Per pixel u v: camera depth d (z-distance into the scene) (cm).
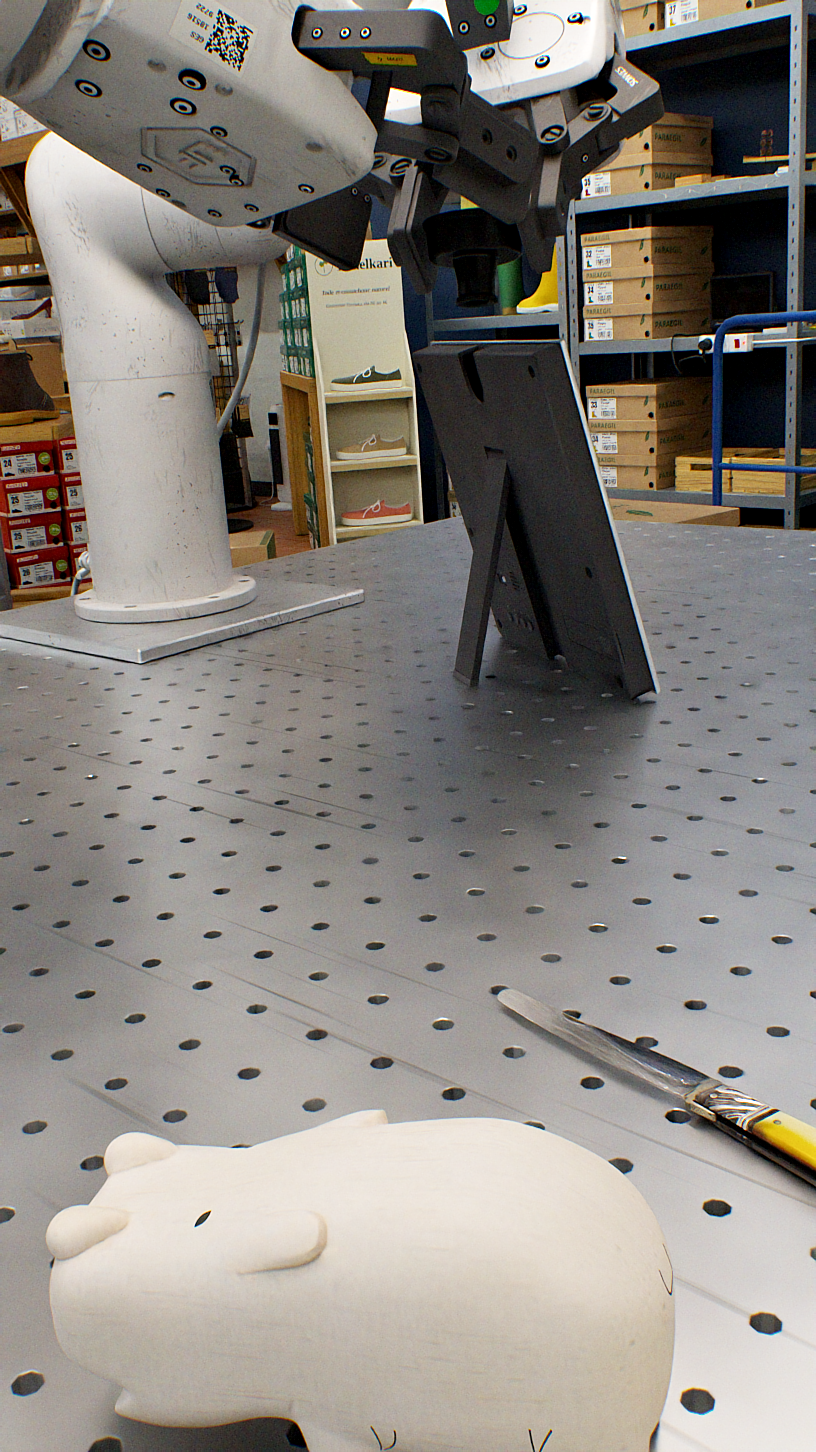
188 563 90.2
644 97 52.9
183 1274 21.9
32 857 52.5
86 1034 38.8
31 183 84.2
